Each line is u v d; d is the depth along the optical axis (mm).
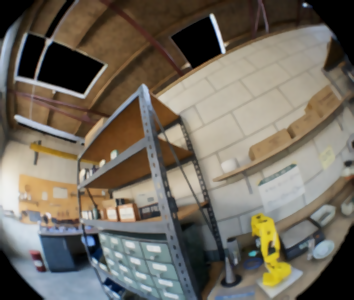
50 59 964
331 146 263
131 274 351
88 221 682
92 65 1611
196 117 925
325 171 277
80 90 1988
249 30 1482
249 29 1453
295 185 411
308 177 363
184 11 1111
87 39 1062
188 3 956
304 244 134
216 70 919
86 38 1037
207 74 964
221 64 901
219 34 1640
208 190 735
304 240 152
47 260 564
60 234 1152
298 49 409
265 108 624
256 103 668
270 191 503
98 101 2455
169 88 1188
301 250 123
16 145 1289
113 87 2289
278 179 492
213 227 616
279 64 565
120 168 730
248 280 175
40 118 1784
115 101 2719
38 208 1349
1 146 772
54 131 1606
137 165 750
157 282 275
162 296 230
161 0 854
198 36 1746
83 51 1218
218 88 868
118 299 315
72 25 691
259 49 685
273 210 456
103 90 2104
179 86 1121
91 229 1936
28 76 853
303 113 441
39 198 1493
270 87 614
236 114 743
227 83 830
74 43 991
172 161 843
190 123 943
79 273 851
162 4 930
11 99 770
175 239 305
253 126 658
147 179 1048
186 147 910
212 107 864
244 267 269
